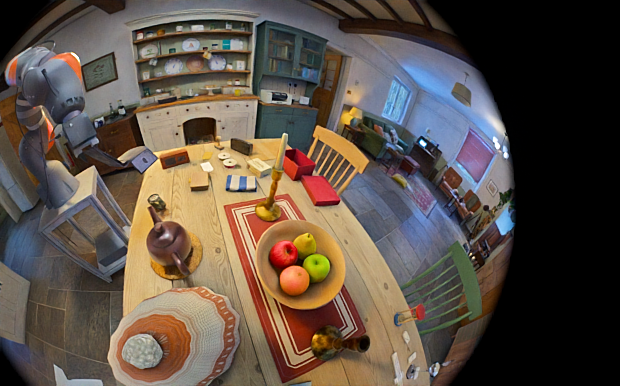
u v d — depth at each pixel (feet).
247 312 1.102
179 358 0.453
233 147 2.863
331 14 3.234
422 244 3.906
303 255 1.244
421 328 1.688
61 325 1.752
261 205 1.834
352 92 7.301
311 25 4.015
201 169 2.438
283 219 1.776
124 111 4.987
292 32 3.793
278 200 1.987
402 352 0.535
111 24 2.153
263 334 0.971
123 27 2.562
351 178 2.309
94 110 4.784
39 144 0.997
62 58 0.310
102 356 1.706
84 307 2.443
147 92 4.968
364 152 9.704
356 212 5.218
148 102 5.189
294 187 2.196
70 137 0.651
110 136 5.003
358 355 0.707
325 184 2.131
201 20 3.446
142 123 5.113
